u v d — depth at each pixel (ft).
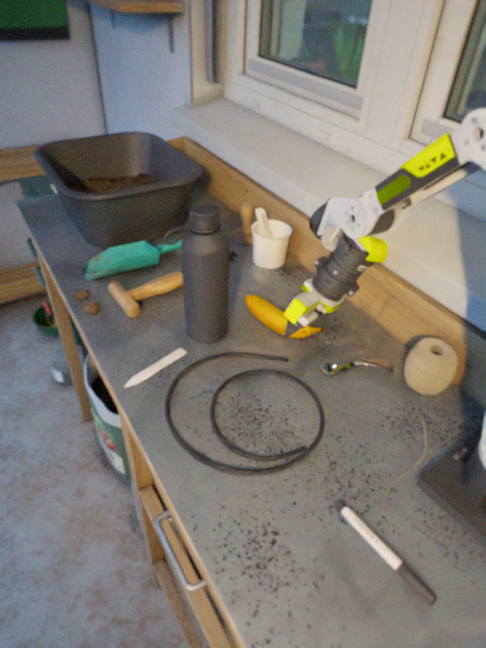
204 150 4.016
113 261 3.115
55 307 4.467
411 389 2.346
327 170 3.056
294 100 3.462
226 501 1.830
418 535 1.755
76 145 3.719
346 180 2.934
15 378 6.077
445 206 2.596
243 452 1.980
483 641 1.490
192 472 1.925
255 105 3.880
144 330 2.618
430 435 2.125
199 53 3.964
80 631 3.884
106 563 4.317
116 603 4.060
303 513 1.803
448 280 2.179
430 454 2.044
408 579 1.595
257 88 3.808
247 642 1.461
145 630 3.909
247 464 1.965
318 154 3.232
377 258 2.179
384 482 1.925
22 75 5.715
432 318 2.382
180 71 4.169
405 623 1.521
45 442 5.325
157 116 4.917
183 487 1.870
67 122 6.281
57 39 5.582
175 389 2.280
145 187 3.037
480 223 2.447
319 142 3.362
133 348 2.498
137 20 4.617
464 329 2.233
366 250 2.170
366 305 2.788
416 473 1.965
